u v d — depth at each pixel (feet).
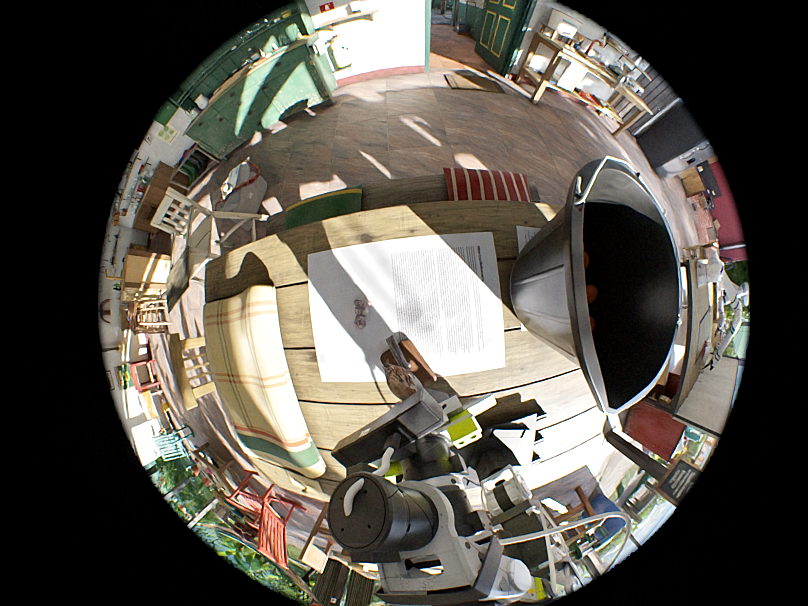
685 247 3.608
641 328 0.706
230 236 3.852
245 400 1.193
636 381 0.520
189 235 1.546
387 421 0.482
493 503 0.716
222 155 3.383
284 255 1.325
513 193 2.121
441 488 0.426
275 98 2.530
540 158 3.852
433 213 1.325
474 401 0.705
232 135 2.882
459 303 1.324
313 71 2.191
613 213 0.732
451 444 0.651
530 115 3.851
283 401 1.146
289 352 1.325
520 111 3.851
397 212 1.325
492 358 1.324
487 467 1.053
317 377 1.325
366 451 0.479
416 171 3.852
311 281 1.324
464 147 3.851
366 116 3.851
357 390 1.325
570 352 0.654
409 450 0.506
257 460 1.325
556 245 0.628
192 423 3.851
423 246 1.324
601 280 1.113
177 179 2.783
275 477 1.325
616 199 0.633
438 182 2.376
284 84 2.193
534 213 1.325
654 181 3.852
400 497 0.248
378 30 1.679
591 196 0.688
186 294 3.852
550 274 0.669
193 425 3.856
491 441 1.206
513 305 1.260
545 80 2.620
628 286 0.866
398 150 3.852
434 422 0.471
